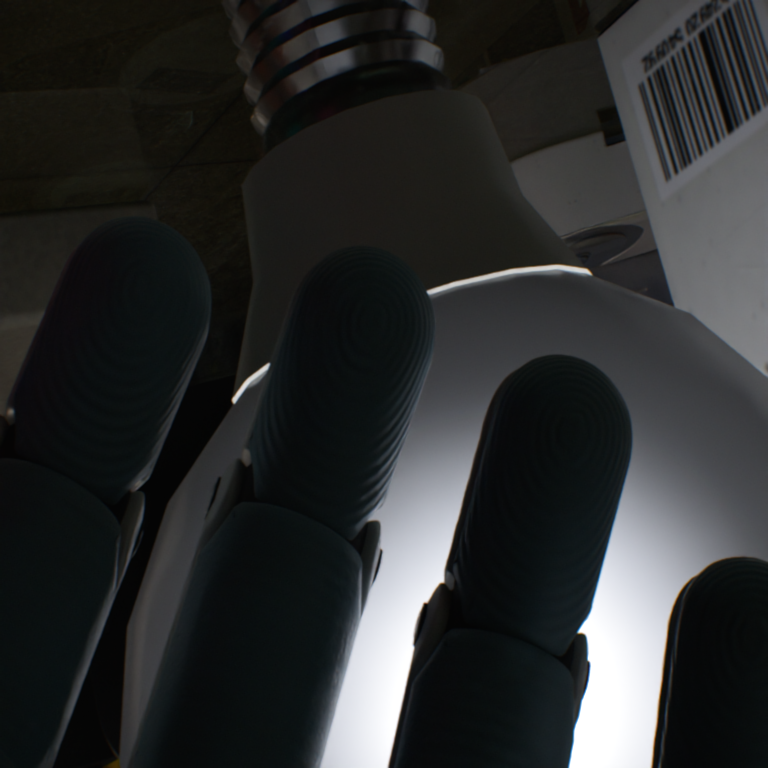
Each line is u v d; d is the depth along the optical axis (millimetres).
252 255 222
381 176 209
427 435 181
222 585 155
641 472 179
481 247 205
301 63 219
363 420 159
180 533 199
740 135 276
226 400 431
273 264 215
